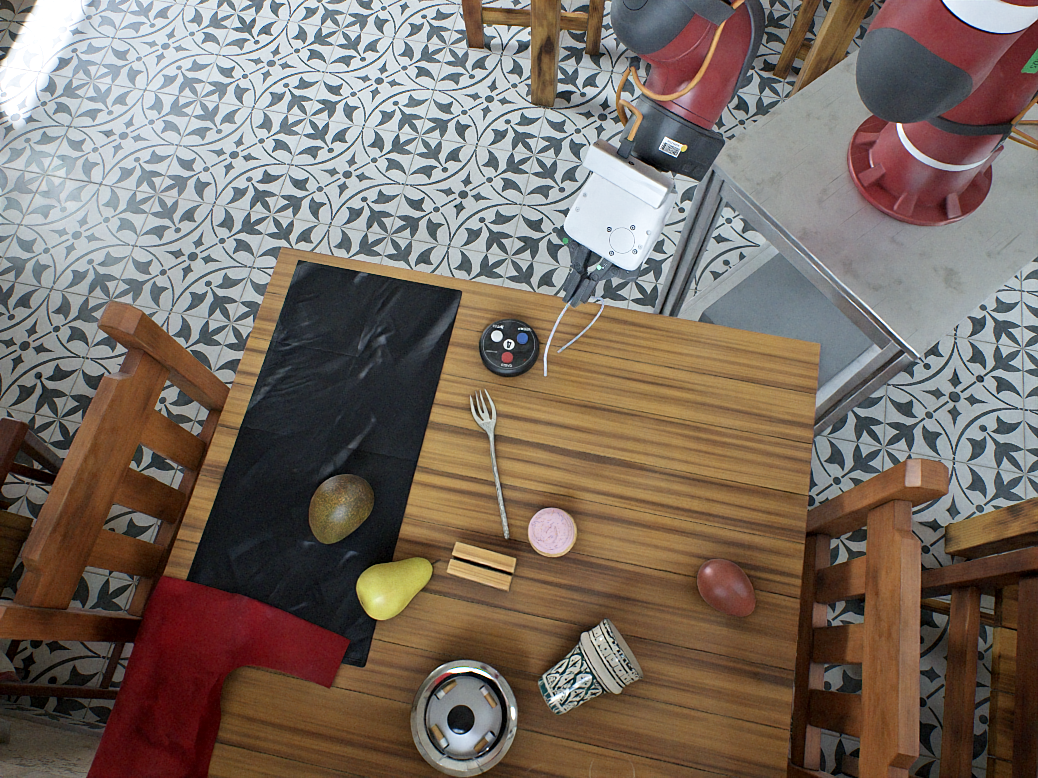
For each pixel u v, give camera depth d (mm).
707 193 1194
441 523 966
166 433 1029
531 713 888
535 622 923
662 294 1538
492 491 979
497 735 827
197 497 979
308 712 890
